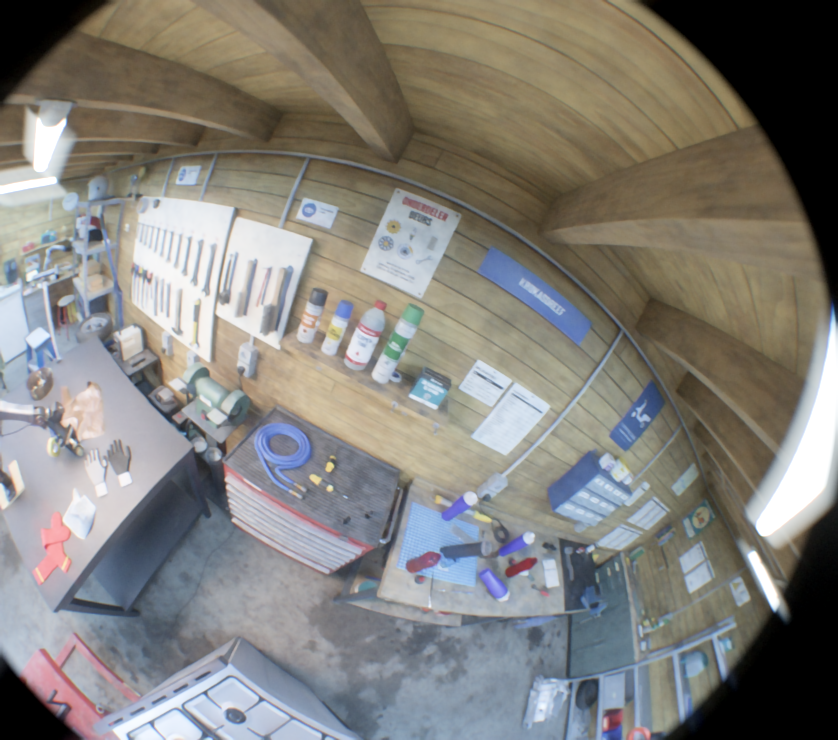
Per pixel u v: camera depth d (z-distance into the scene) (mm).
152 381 1707
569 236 452
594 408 830
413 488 1254
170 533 940
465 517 1199
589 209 311
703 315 221
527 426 960
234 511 1077
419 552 948
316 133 625
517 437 997
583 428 885
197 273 1003
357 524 911
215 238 891
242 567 1175
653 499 875
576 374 810
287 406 1280
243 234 857
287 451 1063
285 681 447
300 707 235
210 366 1331
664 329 435
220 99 301
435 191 653
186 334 1214
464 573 900
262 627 874
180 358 1403
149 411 885
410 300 878
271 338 1055
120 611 314
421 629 1167
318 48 99
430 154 601
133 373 1224
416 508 1152
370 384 870
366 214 768
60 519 239
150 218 905
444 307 857
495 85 174
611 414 808
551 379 849
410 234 765
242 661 371
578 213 362
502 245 696
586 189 322
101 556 318
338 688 620
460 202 649
